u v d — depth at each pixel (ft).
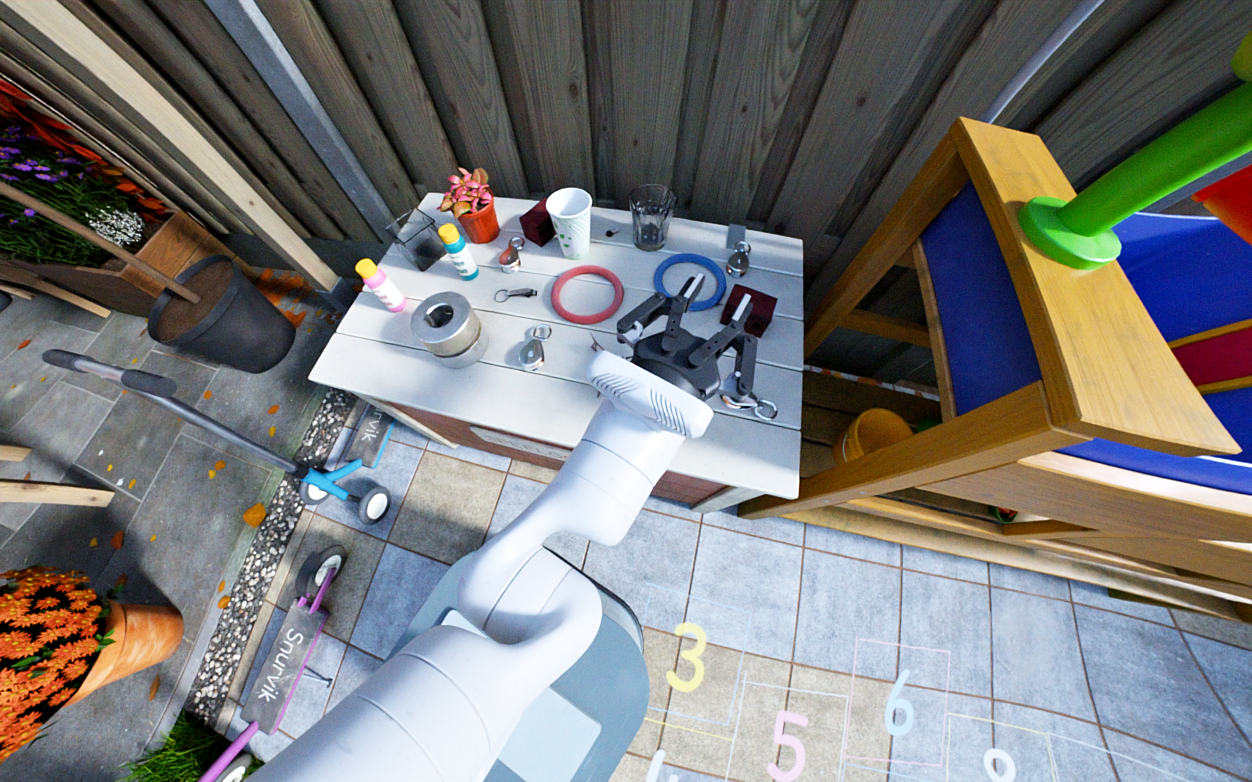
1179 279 1.104
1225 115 0.556
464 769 0.407
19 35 2.155
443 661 0.485
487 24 1.706
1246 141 0.557
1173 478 0.812
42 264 3.449
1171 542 1.054
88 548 3.303
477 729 0.444
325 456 3.583
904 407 2.802
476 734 0.440
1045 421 0.696
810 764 2.314
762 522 3.064
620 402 0.784
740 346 0.996
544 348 1.911
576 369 1.848
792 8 1.283
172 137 2.079
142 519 3.414
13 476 3.767
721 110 1.796
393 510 3.307
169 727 2.583
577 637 0.653
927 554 2.834
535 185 2.710
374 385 1.891
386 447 3.570
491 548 0.728
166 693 2.696
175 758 2.416
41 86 2.492
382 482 3.424
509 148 2.347
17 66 2.383
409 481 3.412
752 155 1.980
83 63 1.665
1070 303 0.731
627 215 2.286
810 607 2.766
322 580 2.864
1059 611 2.509
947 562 2.788
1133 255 1.193
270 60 1.881
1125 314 0.709
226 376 4.124
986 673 2.406
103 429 3.964
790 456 1.598
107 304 4.585
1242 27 1.020
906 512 1.685
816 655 2.620
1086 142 1.302
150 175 3.290
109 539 3.334
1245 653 2.309
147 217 3.601
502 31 1.730
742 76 1.609
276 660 2.619
